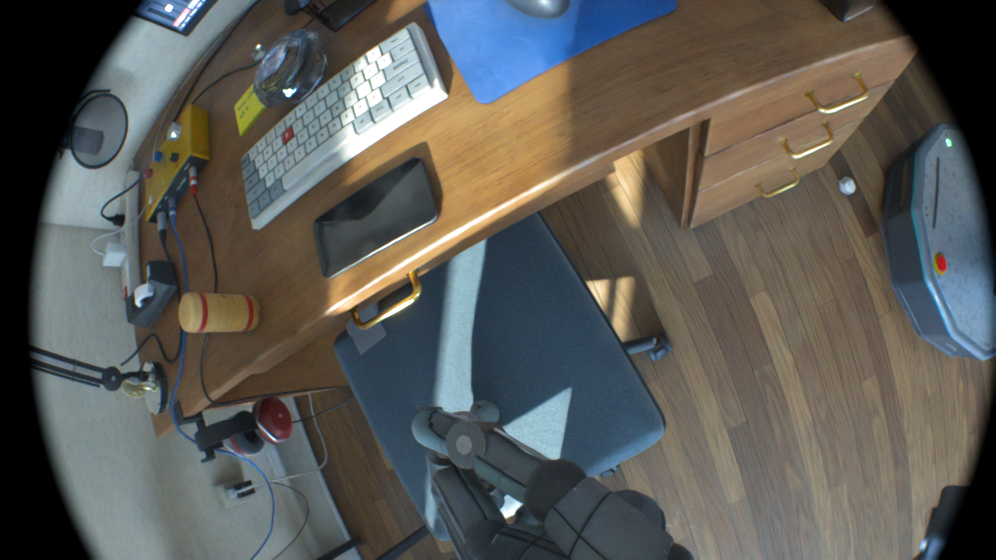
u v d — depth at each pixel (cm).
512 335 68.0
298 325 47.5
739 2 30.8
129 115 62.5
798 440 92.4
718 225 100.1
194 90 61.5
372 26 45.0
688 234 102.7
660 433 61.9
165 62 57.8
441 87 39.9
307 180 45.5
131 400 84.5
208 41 61.3
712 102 32.7
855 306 87.2
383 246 42.3
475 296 70.0
